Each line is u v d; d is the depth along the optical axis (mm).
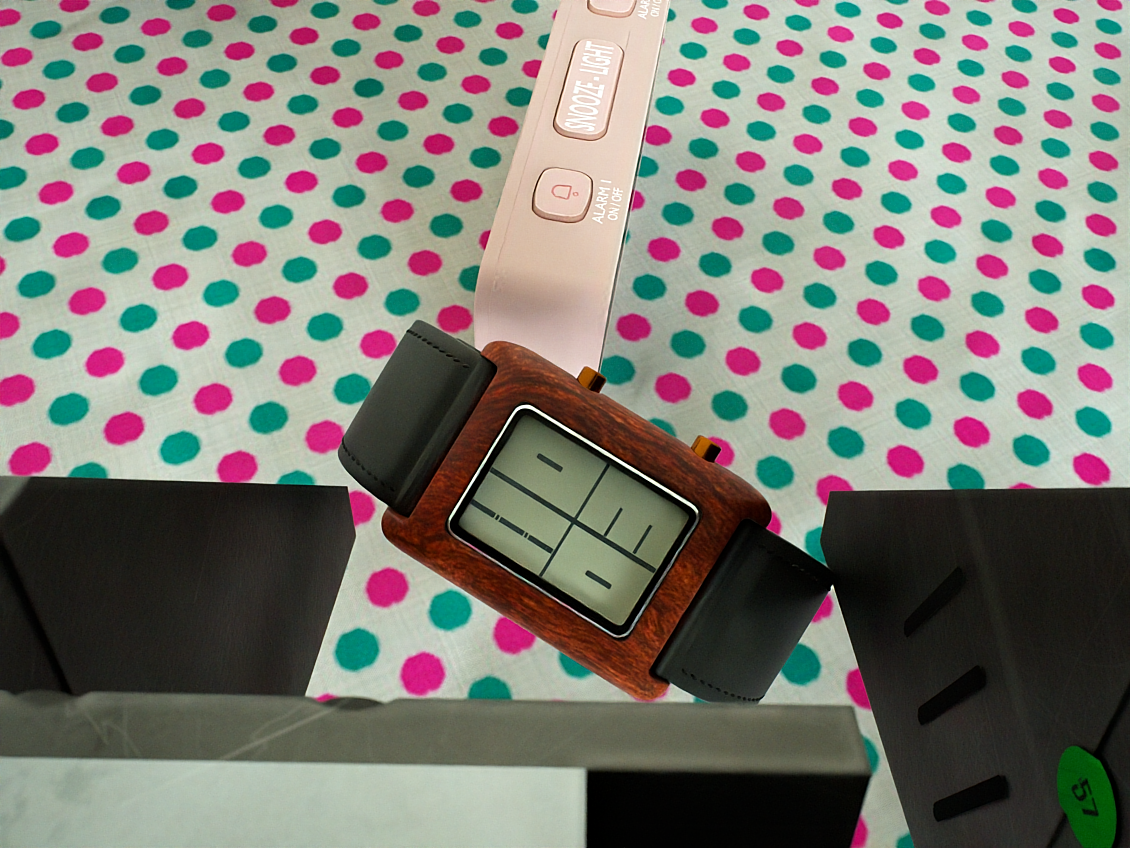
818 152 362
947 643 103
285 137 348
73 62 363
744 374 303
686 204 343
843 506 144
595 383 135
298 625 129
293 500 127
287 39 379
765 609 137
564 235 236
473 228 330
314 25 384
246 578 109
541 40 388
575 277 229
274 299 308
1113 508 70
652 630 132
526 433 136
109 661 78
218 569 101
